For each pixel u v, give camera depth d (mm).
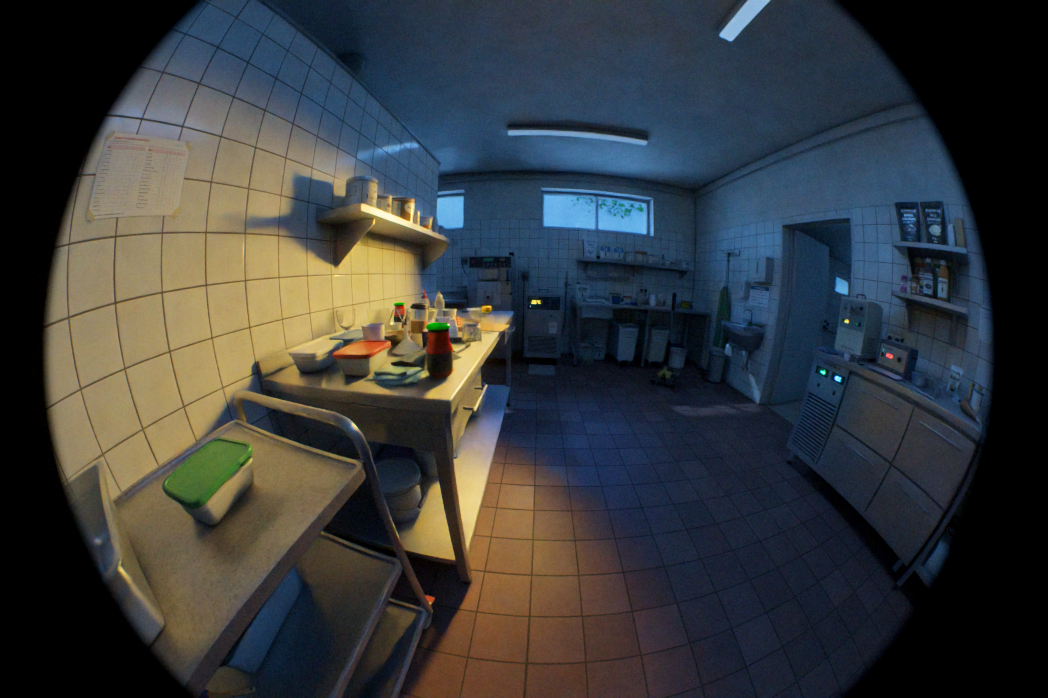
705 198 3225
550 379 3226
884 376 577
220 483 221
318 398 637
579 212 6340
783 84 690
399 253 1599
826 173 1044
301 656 193
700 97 1310
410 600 738
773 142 1454
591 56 1166
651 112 1752
